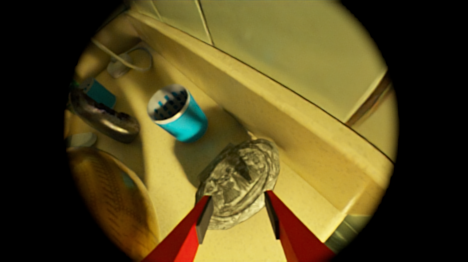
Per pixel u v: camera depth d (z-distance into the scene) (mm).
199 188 117
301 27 51
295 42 58
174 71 262
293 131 90
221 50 116
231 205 103
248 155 117
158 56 302
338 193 97
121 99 260
